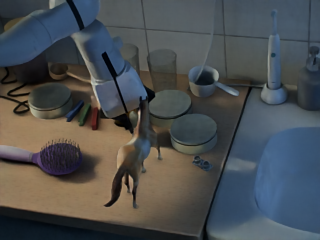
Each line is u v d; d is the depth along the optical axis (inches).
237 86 70.42
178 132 63.85
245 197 58.78
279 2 64.74
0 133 68.31
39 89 70.93
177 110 66.27
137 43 72.22
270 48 64.72
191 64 71.95
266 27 66.77
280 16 65.61
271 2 64.97
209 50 64.44
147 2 68.77
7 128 68.80
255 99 68.57
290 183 66.55
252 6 65.78
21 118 69.80
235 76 71.34
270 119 66.08
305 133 65.41
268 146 64.08
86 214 59.03
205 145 63.02
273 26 63.49
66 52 75.63
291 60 68.28
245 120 66.32
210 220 57.21
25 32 52.24
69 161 61.89
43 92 70.47
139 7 69.40
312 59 62.55
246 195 58.94
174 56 71.92
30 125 68.82
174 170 62.06
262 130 65.01
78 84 73.25
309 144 66.03
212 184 60.30
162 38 70.95
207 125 64.21
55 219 59.90
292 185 66.45
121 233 58.58
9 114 70.47
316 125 64.93
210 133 63.32
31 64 74.11
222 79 71.54
